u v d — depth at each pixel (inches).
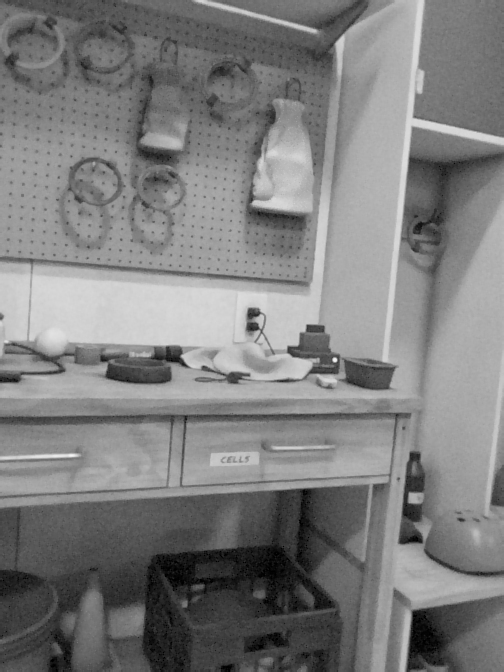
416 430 79.12
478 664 68.49
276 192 65.78
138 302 63.97
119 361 52.19
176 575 65.65
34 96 57.26
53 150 58.40
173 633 55.97
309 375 60.86
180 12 62.44
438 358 76.13
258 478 49.26
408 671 67.00
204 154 64.09
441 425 75.20
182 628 53.29
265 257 67.99
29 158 57.66
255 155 66.27
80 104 58.89
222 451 47.79
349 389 54.52
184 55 62.20
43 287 60.20
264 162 64.85
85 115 59.17
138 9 60.00
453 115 61.42
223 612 61.38
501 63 63.02
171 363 61.20
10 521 61.36
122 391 45.29
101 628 60.25
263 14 64.79
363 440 52.78
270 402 47.97
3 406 40.43
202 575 70.15
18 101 56.78
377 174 63.09
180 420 46.28
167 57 61.57
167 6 61.88
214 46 63.28
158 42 61.07
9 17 55.75
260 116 66.01
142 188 62.00
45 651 50.37
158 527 67.47
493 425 67.97
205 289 66.63
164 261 63.67
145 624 64.55
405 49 59.83
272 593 69.73
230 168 65.34
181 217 63.87
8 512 61.19
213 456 47.52
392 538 55.02
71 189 57.91
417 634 74.02
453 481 73.03
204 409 45.90
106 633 61.22
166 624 57.94
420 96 59.69
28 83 56.94
